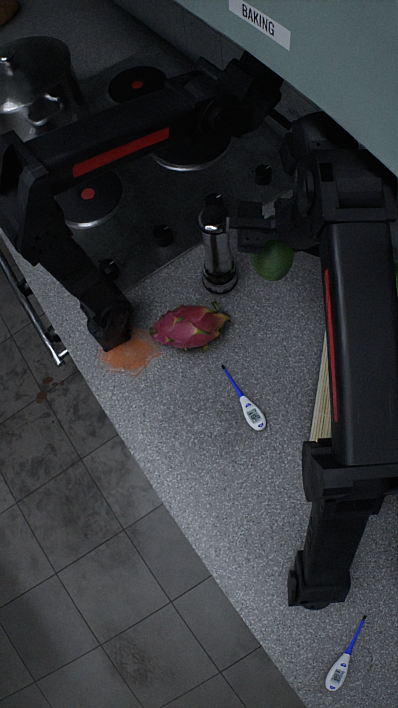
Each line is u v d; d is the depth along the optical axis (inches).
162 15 40.28
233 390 31.43
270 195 35.69
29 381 71.59
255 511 28.87
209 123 20.51
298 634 26.21
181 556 61.64
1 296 76.87
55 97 32.40
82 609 60.38
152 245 35.21
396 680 24.54
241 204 21.18
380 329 13.49
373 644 25.48
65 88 32.82
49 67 31.44
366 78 9.40
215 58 38.04
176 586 60.42
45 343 41.88
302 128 16.50
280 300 33.11
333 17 8.88
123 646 58.35
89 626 59.56
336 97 10.75
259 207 21.33
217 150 37.20
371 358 13.50
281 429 30.32
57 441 68.22
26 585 61.98
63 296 34.86
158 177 37.22
